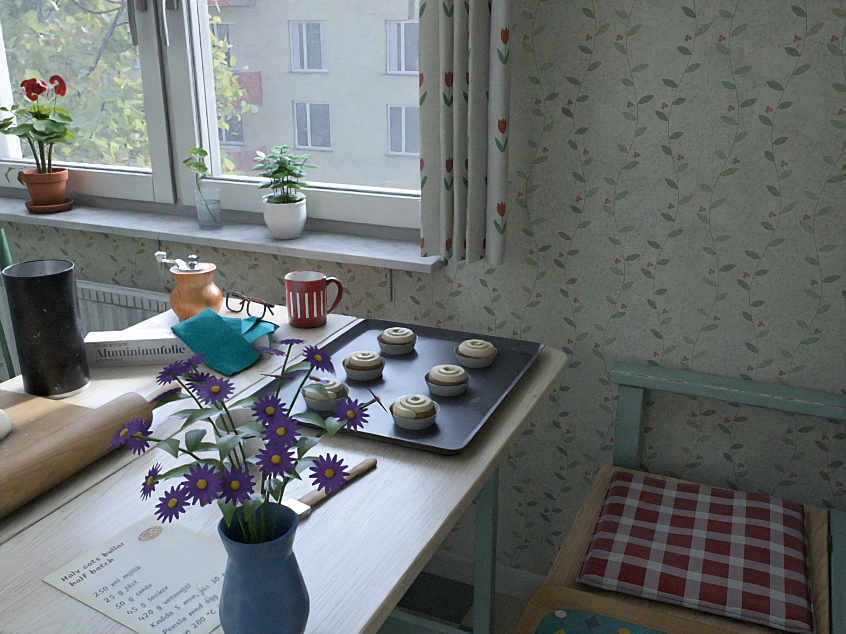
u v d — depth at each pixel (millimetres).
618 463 1666
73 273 1280
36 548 922
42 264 1316
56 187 2190
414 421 1173
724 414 1636
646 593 1260
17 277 1223
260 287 2020
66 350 1281
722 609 1223
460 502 1014
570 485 1830
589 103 1560
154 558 903
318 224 2014
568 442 1799
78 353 1302
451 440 1154
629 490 1518
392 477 1067
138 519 976
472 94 1441
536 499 1878
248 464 1090
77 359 1301
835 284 1479
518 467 1872
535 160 1637
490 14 1425
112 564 893
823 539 1421
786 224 1482
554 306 1715
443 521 972
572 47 1542
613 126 1555
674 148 1521
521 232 1696
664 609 1251
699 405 1652
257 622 710
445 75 1452
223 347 1403
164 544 927
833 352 1516
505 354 1457
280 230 1897
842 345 1505
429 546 932
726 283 1557
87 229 2092
